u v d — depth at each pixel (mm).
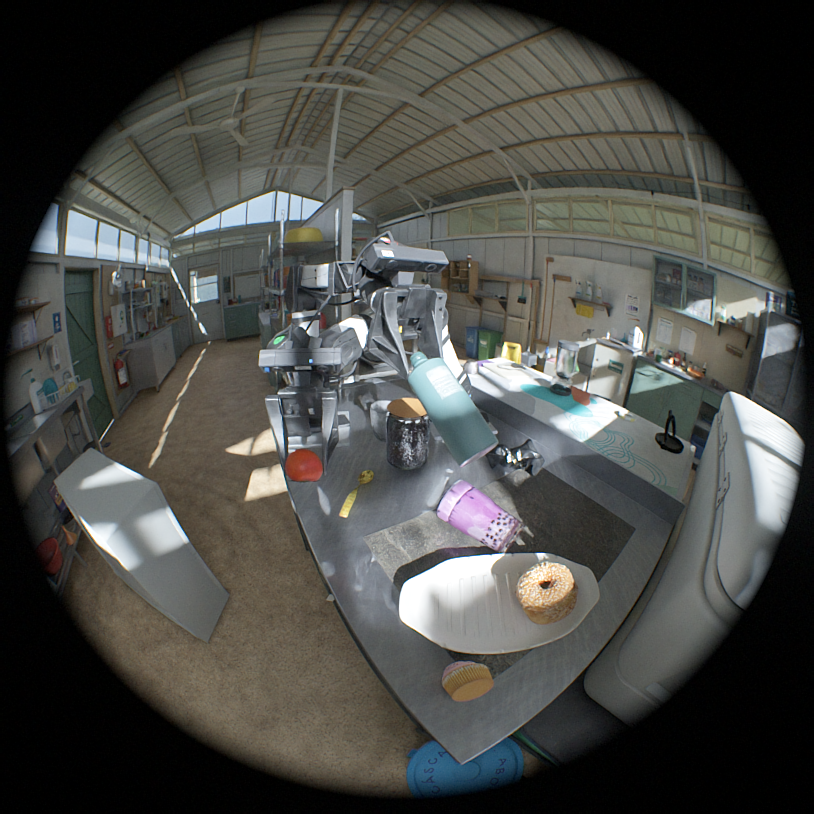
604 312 2965
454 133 2812
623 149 1541
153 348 3109
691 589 137
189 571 771
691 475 1690
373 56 1285
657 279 1995
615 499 550
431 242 5782
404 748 383
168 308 5248
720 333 1518
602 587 339
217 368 4343
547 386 1254
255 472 1984
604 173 2195
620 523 472
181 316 5404
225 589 1028
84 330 1604
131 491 621
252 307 6342
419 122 2711
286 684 625
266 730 356
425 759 230
